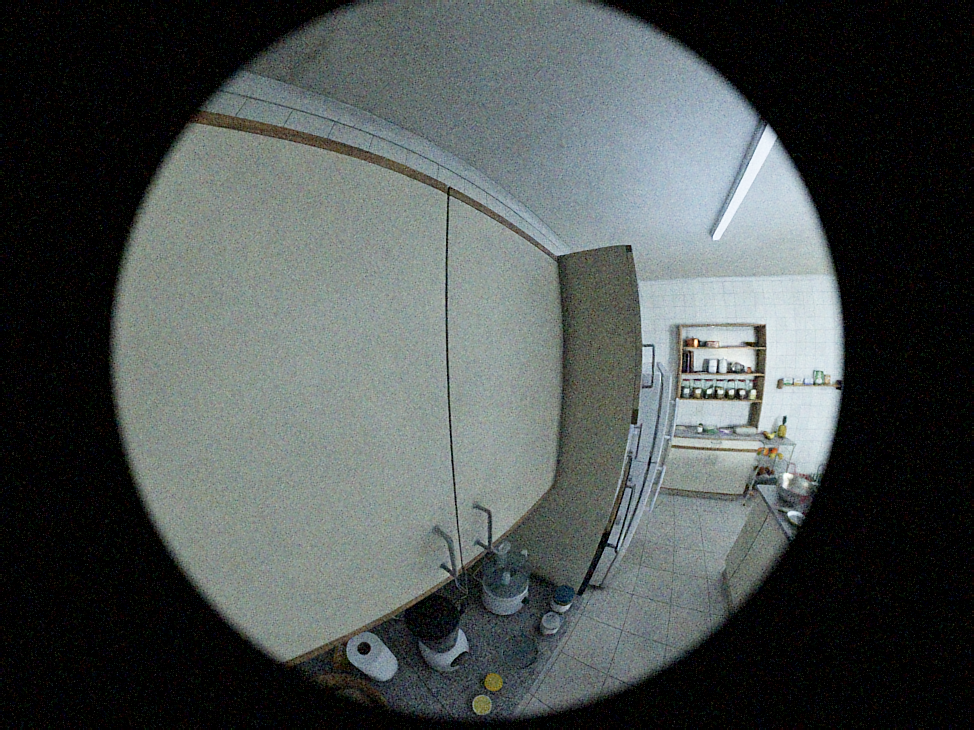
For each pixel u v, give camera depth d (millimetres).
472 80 325
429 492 271
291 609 87
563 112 418
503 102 410
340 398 194
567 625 355
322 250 174
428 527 263
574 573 519
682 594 524
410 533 240
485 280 358
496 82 332
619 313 492
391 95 345
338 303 193
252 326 127
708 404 1647
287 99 214
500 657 268
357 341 210
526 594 485
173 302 64
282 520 124
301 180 139
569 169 722
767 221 432
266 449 130
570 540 556
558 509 603
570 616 391
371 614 159
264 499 116
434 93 365
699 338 1756
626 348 483
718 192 484
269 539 106
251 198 104
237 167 82
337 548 160
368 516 200
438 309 289
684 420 1872
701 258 1221
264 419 133
